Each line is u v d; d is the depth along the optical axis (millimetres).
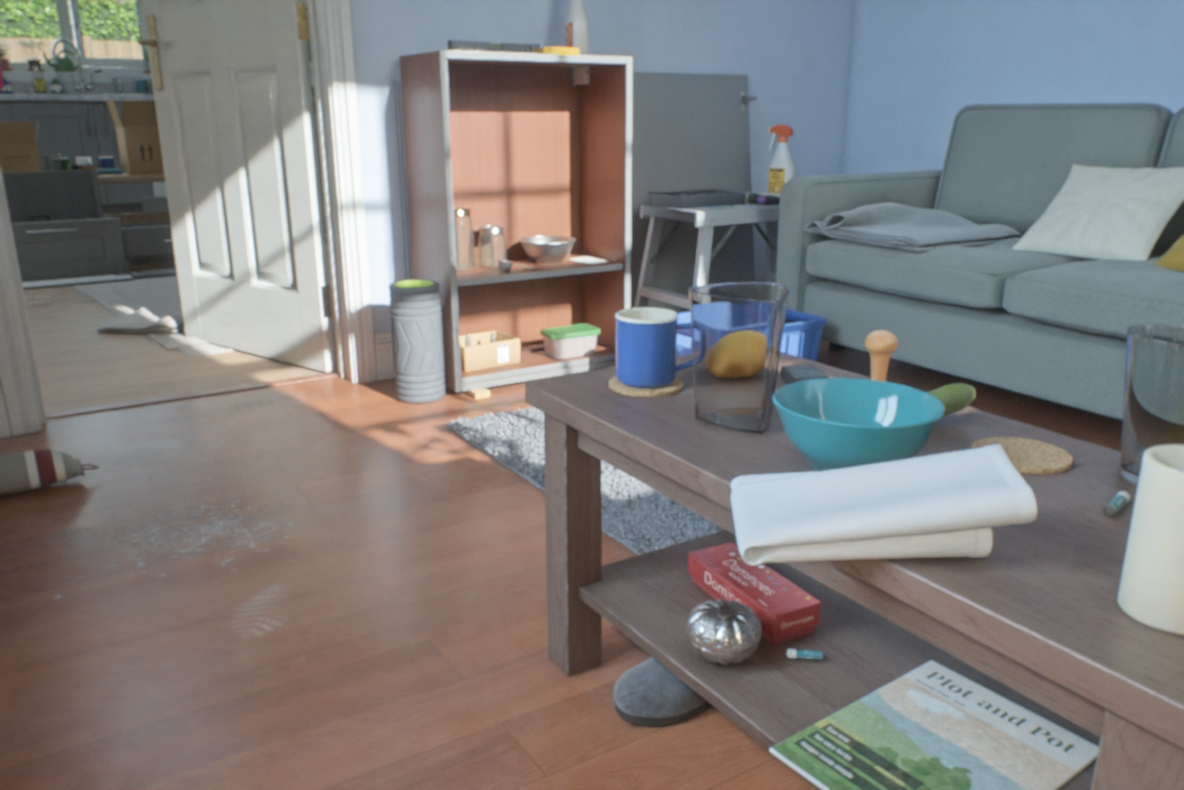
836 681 1112
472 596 1593
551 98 2918
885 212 2796
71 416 2544
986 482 759
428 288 2569
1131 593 684
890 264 2494
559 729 1249
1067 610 697
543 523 1876
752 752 1204
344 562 1715
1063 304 2100
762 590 1231
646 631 1219
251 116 2871
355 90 2626
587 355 2956
